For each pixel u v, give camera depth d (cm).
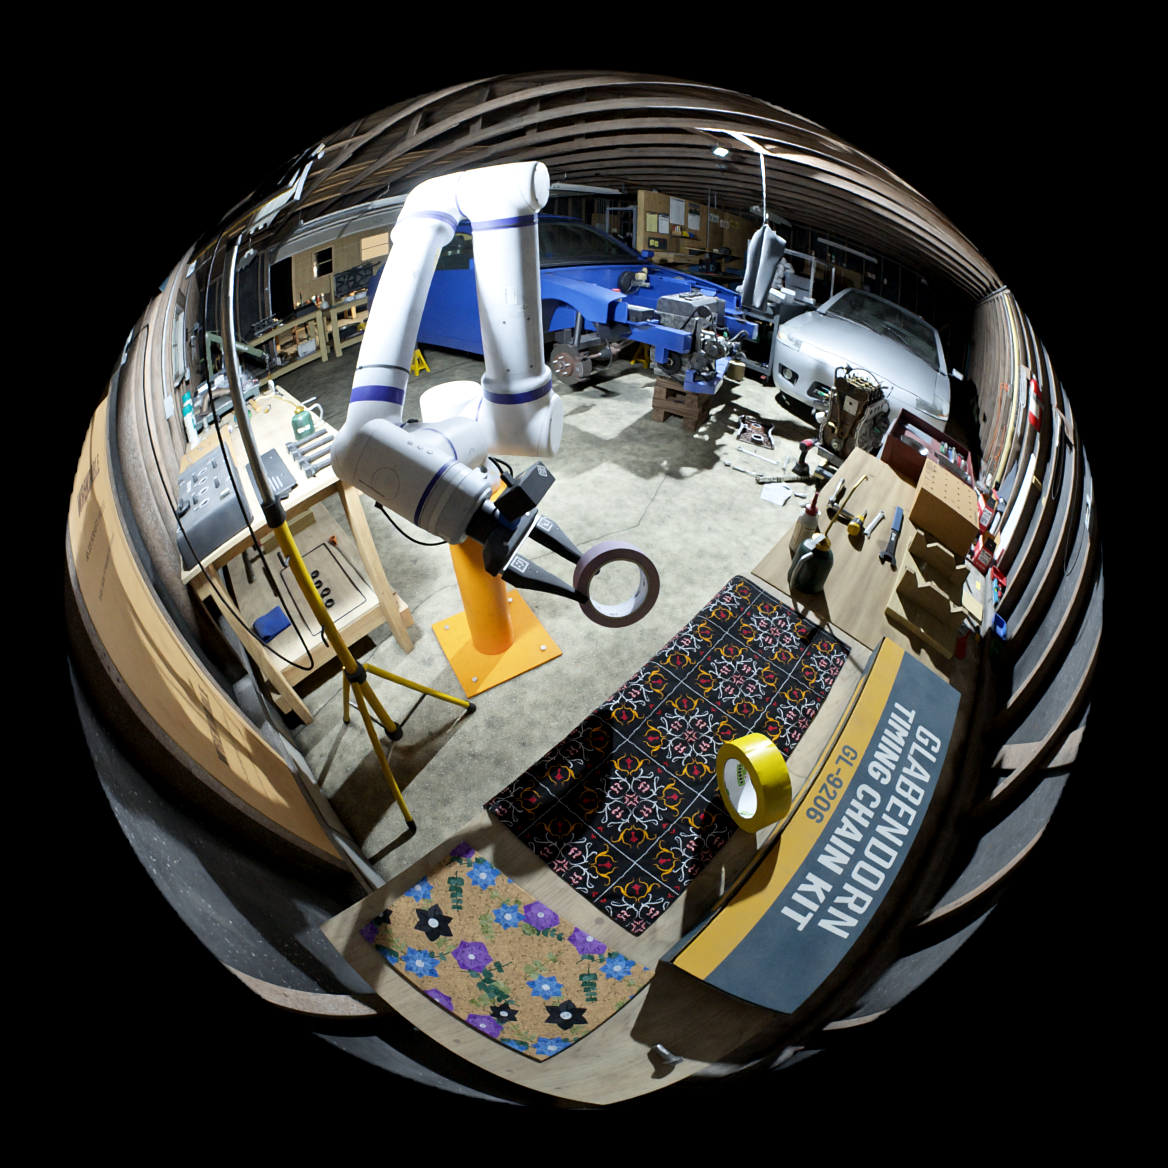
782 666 64.6
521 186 52.2
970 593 162.2
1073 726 27.1
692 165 275.6
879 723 50.4
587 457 262.9
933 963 21.9
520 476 52.6
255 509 95.4
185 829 31.4
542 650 164.3
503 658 161.8
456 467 54.2
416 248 57.1
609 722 58.5
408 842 113.1
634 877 43.9
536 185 53.4
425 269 60.2
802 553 78.3
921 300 468.5
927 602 74.2
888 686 54.5
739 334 263.2
